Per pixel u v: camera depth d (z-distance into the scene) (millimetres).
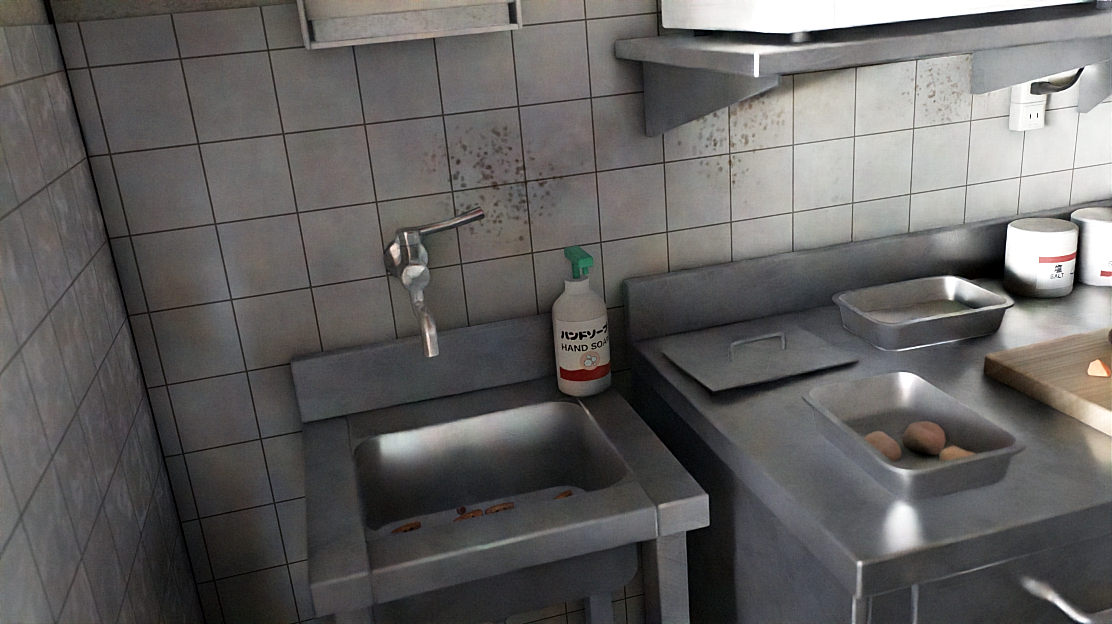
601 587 1041
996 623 874
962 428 963
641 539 969
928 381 1019
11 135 819
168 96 1083
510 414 1217
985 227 1430
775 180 1332
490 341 1264
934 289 1345
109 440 968
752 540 1022
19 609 657
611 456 1102
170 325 1163
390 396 1248
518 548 931
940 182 1409
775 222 1353
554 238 1267
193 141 1105
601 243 1288
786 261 1352
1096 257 1372
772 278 1354
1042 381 1037
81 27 1038
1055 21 918
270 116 1120
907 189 1397
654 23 1214
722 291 1338
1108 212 1396
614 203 1275
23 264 792
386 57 1136
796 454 981
